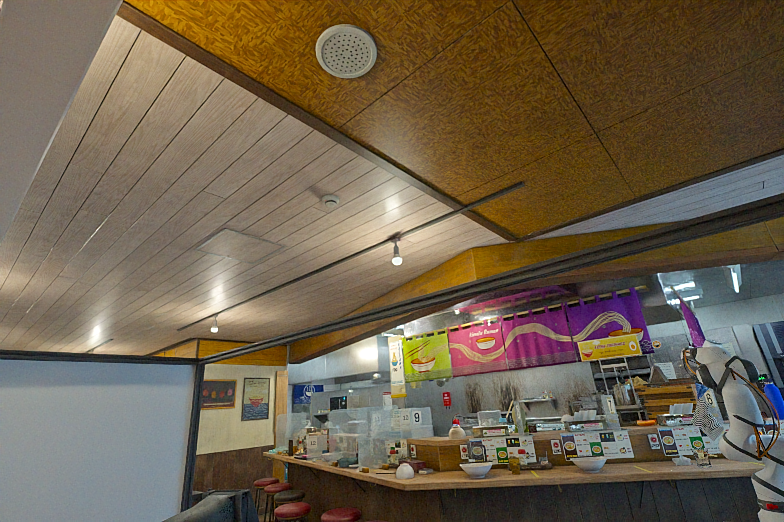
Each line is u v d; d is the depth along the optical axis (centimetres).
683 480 241.1
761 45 142.6
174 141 169.7
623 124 179.6
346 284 379.1
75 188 197.7
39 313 400.8
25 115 23.7
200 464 527.3
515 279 57.6
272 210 232.6
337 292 402.6
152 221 235.3
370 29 125.9
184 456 110.5
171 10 115.8
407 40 130.7
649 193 244.4
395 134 175.3
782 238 271.6
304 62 136.1
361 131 171.9
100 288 341.8
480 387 820.4
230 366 596.9
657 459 252.0
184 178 196.0
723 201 262.8
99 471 95.7
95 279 320.3
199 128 163.2
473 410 819.1
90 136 163.3
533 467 253.3
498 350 444.1
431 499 266.8
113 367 103.9
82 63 20.6
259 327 535.0
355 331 468.8
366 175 204.5
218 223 243.4
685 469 221.2
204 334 553.7
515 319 437.5
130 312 420.5
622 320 366.8
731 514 231.5
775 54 147.0
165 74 136.8
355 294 414.1
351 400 724.1
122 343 574.2
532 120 172.7
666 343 559.7
